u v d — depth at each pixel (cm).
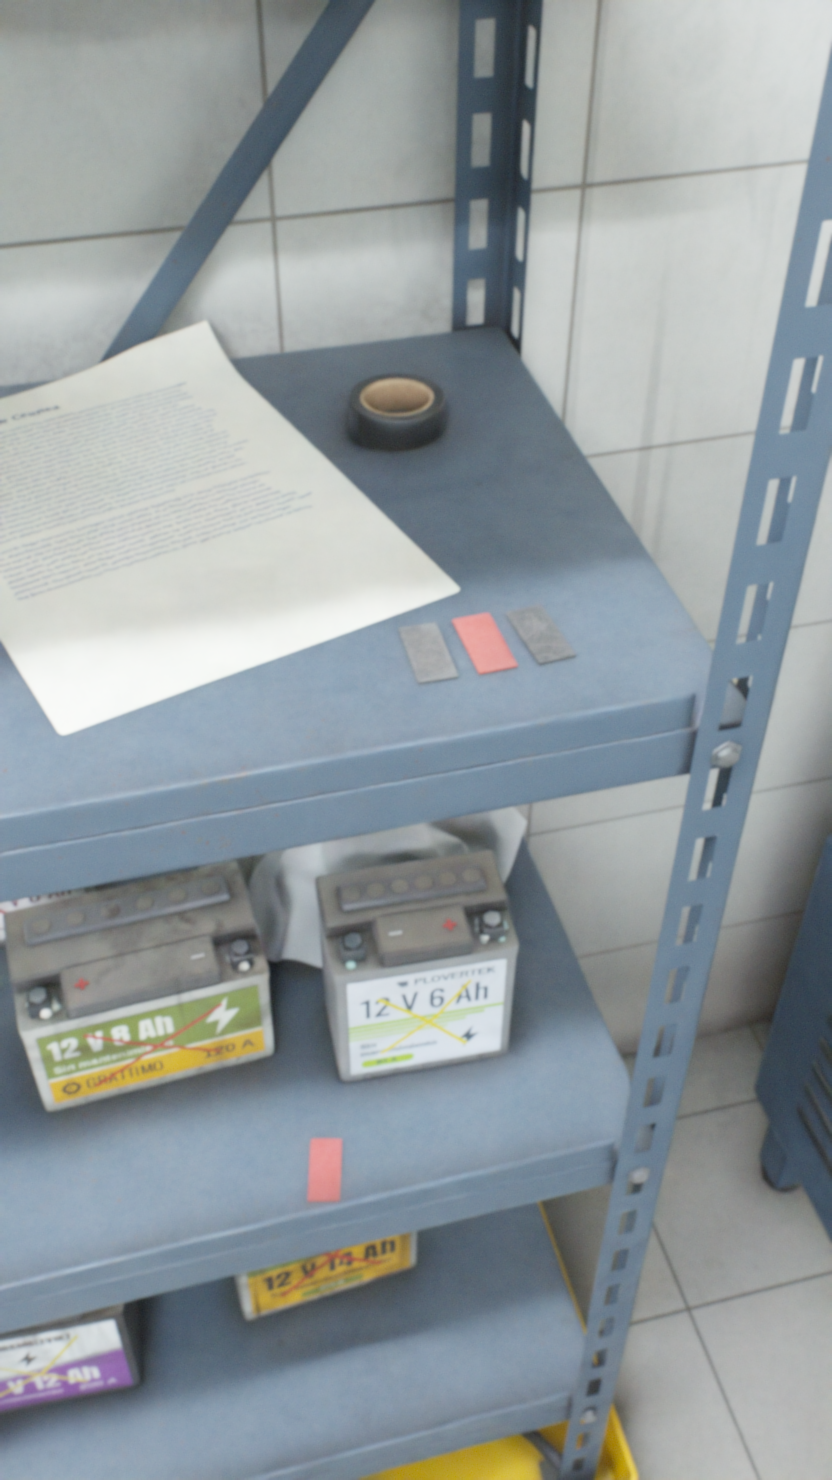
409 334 94.4
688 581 115.4
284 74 78.1
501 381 86.3
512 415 83.3
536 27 77.7
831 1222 130.2
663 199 92.6
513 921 101.8
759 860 143.0
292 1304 117.6
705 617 118.5
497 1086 91.7
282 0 79.0
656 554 112.6
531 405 84.2
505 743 61.0
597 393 101.2
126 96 80.2
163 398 84.6
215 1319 117.4
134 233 85.4
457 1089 91.5
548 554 73.1
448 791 62.1
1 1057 93.4
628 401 102.3
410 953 83.8
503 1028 91.1
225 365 87.0
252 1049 92.0
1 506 76.2
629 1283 99.2
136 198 84.1
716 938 74.0
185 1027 88.4
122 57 78.9
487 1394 113.0
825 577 119.0
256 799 59.5
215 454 80.1
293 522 75.1
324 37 77.4
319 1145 88.4
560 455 80.1
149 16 77.9
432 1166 87.5
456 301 90.3
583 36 84.4
